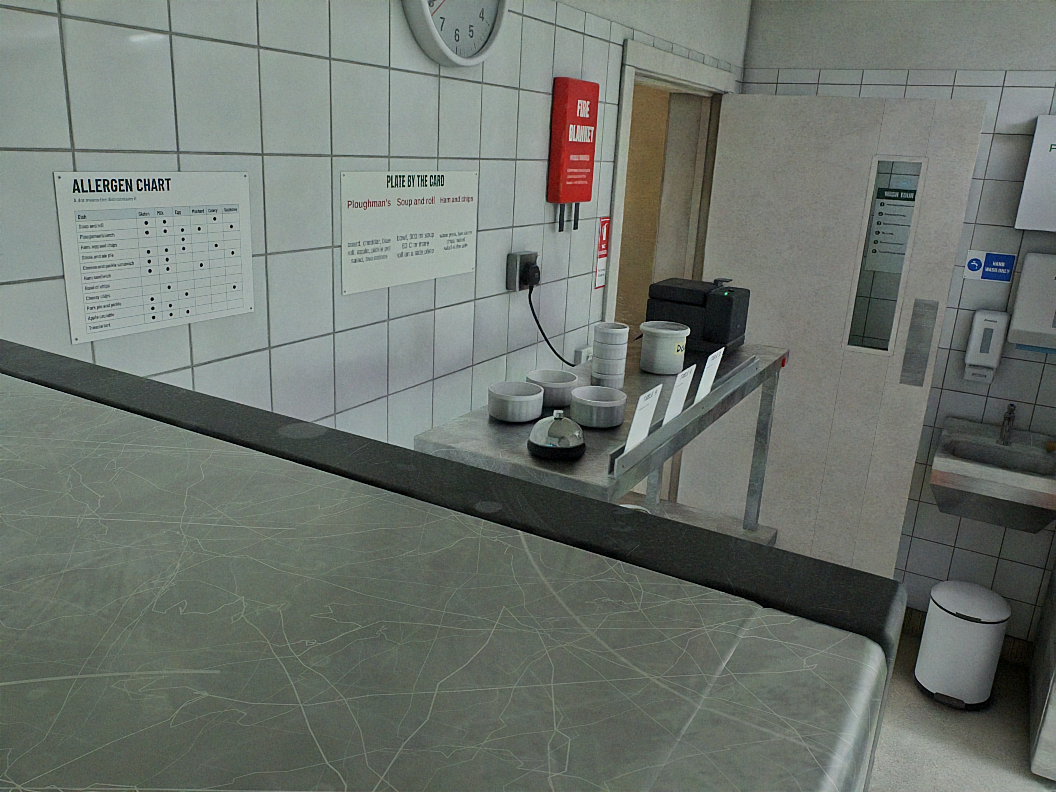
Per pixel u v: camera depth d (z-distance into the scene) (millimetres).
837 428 3085
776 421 3185
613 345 1506
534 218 2016
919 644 3275
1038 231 2842
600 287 2417
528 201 1976
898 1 2898
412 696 137
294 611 159
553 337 2227
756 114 2964
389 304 1597
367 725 130
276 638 151
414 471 234
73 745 122
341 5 1347
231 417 270
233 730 127
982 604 2830
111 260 1082
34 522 189
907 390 2942
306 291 1400
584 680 144
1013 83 2783
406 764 122
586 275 2326
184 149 1147
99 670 139
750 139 2993
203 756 122
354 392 1556
